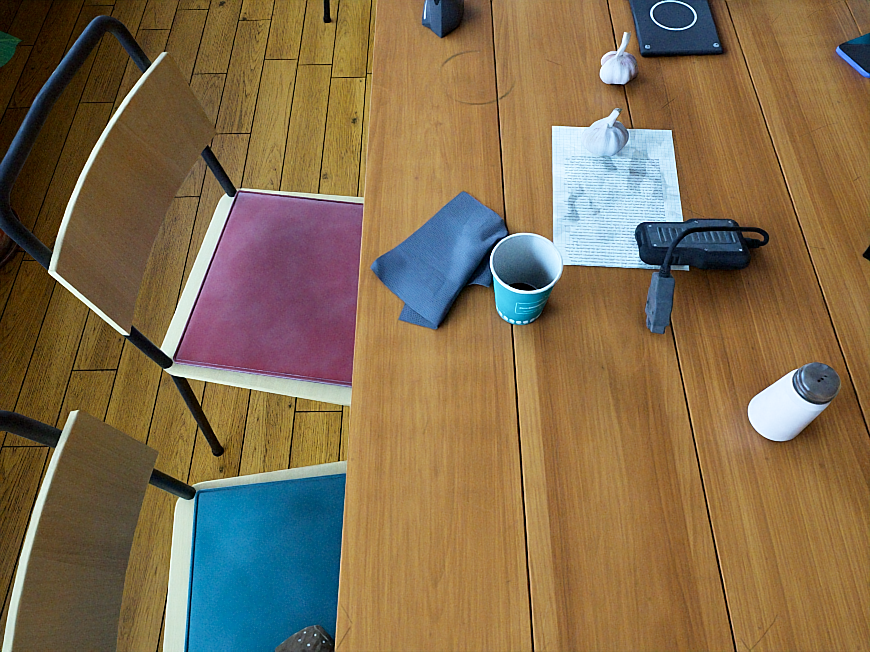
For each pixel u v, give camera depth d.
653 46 0.986
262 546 0.925
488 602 0.630
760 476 0.682
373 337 0.771
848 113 0.923
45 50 2.152
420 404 0.729
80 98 2.041
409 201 0.867
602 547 0.652
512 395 0.732
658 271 0.805
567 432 0.710
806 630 0.612
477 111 0.943
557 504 0.673
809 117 0.921
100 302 0.891
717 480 0.681
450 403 0.729
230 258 1.166
